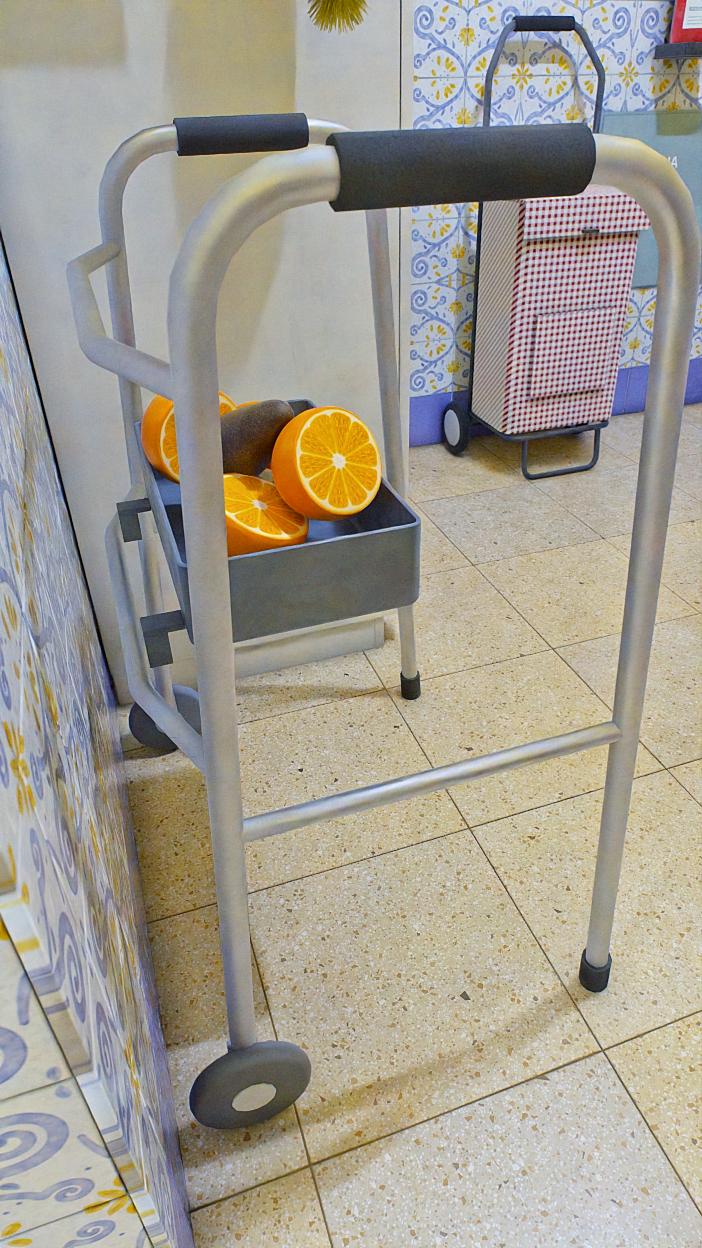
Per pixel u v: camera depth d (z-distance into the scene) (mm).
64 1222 482
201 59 912
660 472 540
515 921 985
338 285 1100
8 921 333
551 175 406
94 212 958
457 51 1790
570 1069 833
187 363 401
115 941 619
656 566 583
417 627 1529
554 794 1160
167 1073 813
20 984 356
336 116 989
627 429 2372
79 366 1045
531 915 992
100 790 759
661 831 1097
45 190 929
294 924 990
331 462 674
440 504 1977
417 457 2232
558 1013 885
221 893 623
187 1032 878
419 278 2039
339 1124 795
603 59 1901
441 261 2035
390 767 1216
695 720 1286
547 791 1166
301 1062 760
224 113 948
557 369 1944
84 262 744
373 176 378
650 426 526
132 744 1274
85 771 667
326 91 971
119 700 1350
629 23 1877
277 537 666
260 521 672
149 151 804
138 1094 556
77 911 466
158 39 889
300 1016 890
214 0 886
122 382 918
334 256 1078
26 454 734
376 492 702
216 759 545
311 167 372
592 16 1842
